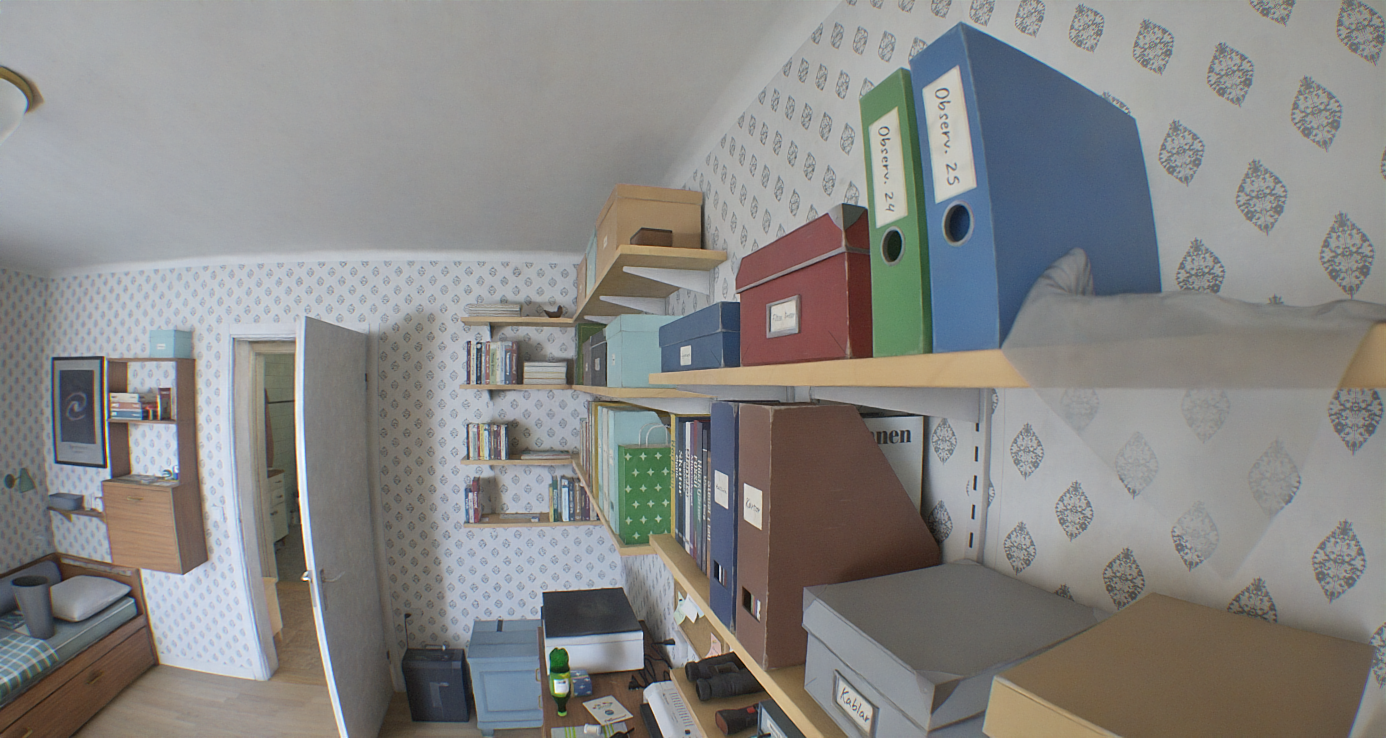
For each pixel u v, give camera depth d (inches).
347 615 81.20
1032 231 10.87
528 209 83.69
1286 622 8.27
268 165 54.73
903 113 13.07
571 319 106.56
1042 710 8.48
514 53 40.17
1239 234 10.54
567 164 65.94
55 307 77.38
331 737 80.39
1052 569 17.54
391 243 98.85
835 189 33.58
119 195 50.99
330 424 81.53
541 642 77.84
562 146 60.32
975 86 10.49
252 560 98.11
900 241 15.11
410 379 106.35
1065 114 11.63
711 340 30.26
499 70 42.64
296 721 82.15
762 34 38.48
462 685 95.83
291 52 33.71
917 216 12.91
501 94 47.01
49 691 43.27
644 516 50.46
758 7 34.93
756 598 21.80
